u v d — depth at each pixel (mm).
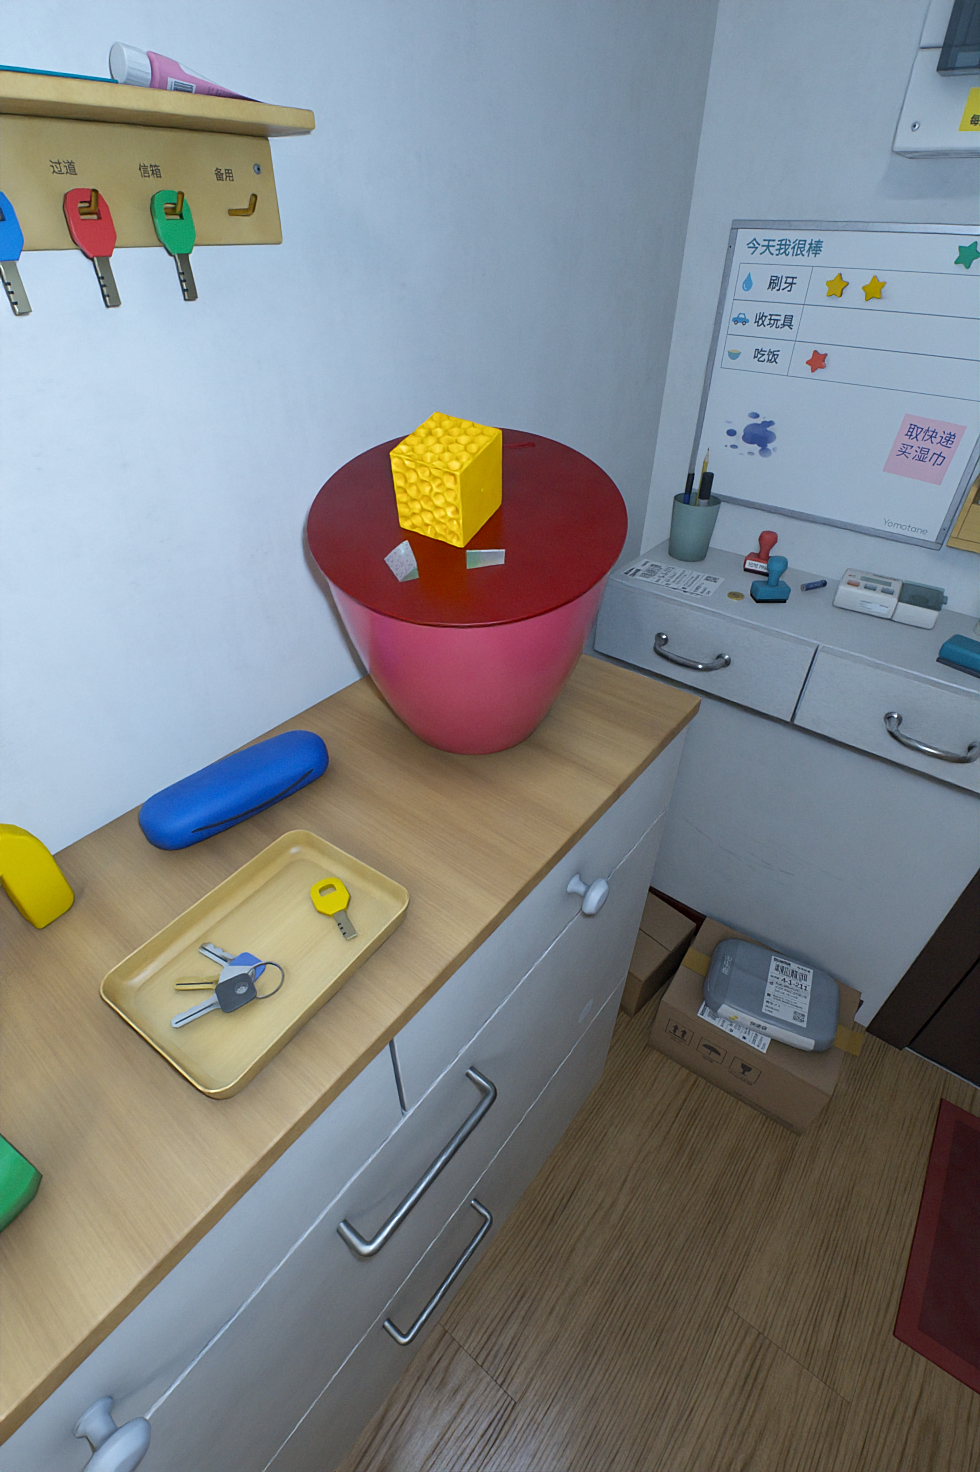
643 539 1164
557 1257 1066
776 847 1307
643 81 701
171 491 481
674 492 1086
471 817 540
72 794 512
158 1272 305
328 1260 486
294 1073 374
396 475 442
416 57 491
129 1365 325
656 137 757
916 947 1214
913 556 913
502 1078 667
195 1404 404
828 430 893
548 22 573
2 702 445
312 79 440
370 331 561
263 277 471
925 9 649
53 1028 392
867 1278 1038
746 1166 1174
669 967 1423
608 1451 882
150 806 496
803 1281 1037
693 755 1327
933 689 760
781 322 865
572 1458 877
